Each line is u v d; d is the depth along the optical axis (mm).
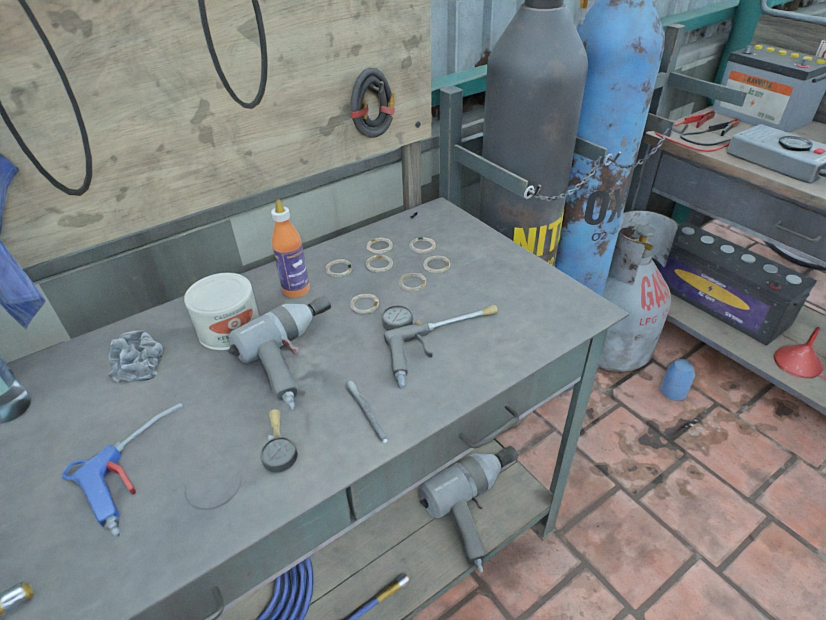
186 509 791
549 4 1122
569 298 1127
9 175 865
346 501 883
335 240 1318
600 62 1293
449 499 1462
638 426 1922
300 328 1028
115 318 1260
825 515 1654
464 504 1475
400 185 1549
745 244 2746
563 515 1678
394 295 1151
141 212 1034
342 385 964
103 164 954
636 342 1989
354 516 938
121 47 882
